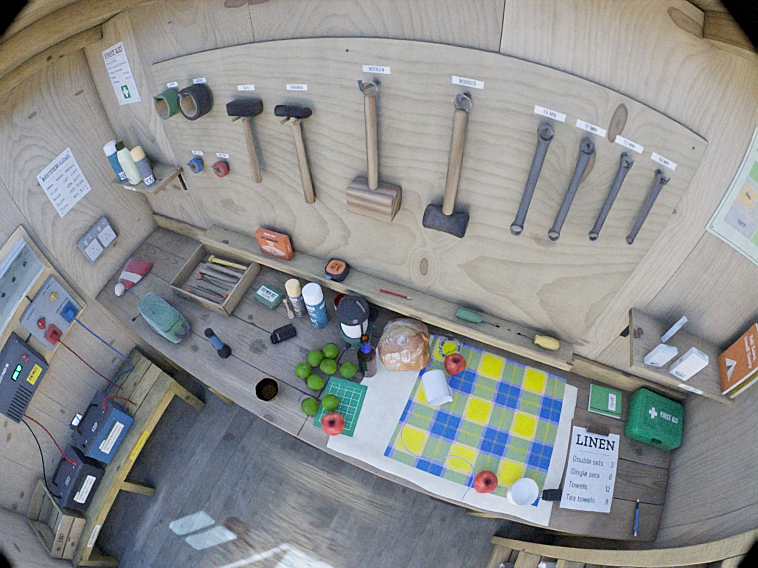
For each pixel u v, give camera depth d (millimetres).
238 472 1663
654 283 651
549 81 452
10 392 776
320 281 1130
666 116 369
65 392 1206
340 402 1037
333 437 971
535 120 525
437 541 1423
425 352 1067
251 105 714
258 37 601
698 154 371
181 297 1306
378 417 1008
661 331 691
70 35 504
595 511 747
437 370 1015
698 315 624
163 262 1450
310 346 1166
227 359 1137
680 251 548
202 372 1104
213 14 564
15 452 814
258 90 718
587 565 652
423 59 524
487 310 1023
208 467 1668
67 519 866
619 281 695
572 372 1055
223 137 901
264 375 1100
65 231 1063
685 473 665
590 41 362
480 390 1044
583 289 776
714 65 227
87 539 939
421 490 864
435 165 711
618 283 701
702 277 548
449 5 425
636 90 380
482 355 1120
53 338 1041
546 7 353
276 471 1678
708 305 583
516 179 645
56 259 1051
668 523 607
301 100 704
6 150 601
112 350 1518
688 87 304
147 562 1225
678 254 557
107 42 689
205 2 535
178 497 1532
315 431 984
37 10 143
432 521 1495
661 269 613
